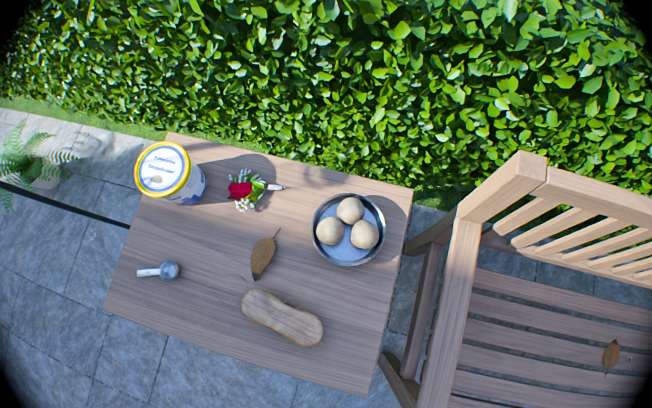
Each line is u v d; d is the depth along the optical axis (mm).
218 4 636
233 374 1276
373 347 612
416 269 1351
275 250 664
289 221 677
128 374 1285
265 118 1335
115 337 1324
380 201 681
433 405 649
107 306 647
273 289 645
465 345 882
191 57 849
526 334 881
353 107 1005
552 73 683
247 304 593
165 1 667
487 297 911
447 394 653
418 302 952
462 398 848
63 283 1389
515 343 876
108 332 1330
